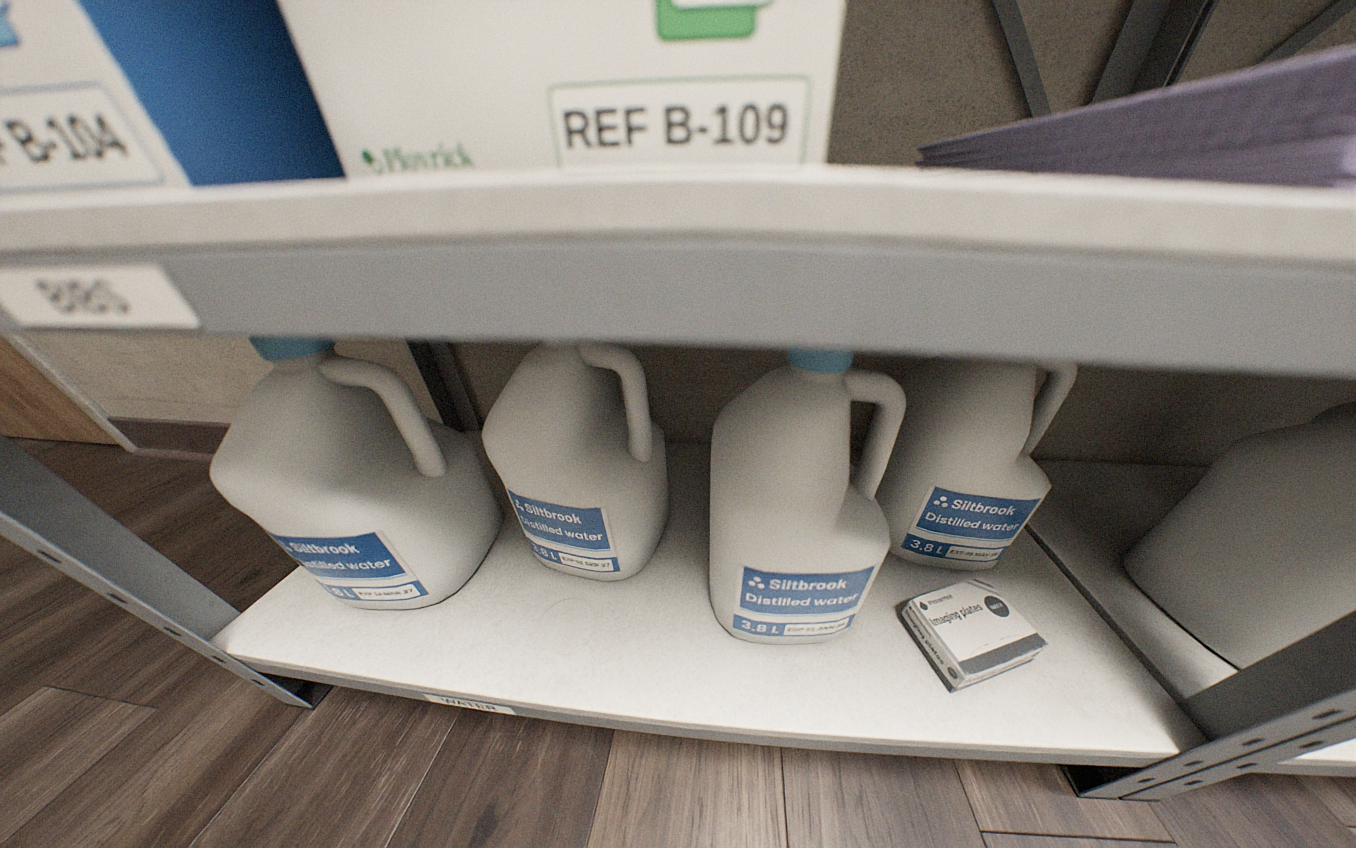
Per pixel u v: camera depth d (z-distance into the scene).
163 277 0.092
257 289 0.093
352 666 0.276
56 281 0.095
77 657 0.375
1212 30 0.288
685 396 0.551
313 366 0.246
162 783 0.290
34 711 0.329
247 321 0.099
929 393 0.320
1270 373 0.449
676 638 0.306
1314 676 0.191
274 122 0.134
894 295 0.081
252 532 0.549
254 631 0.296
